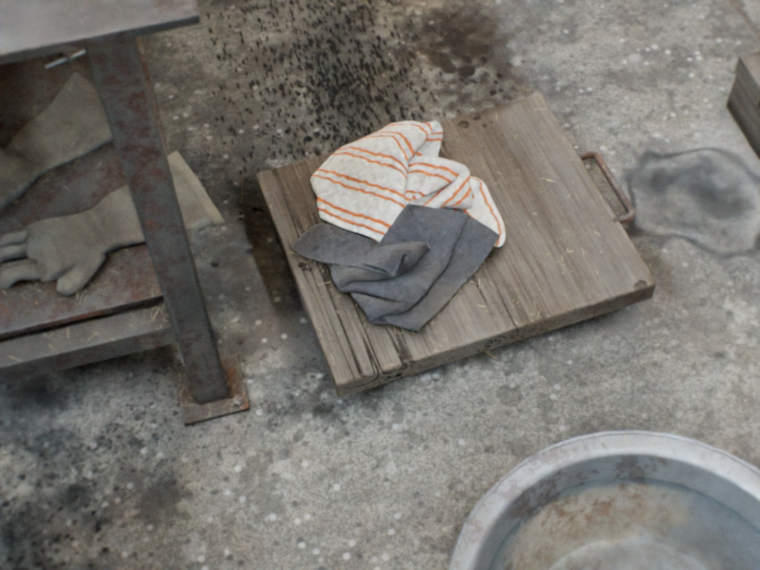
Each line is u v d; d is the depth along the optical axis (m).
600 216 1.768
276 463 1.678
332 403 1.733
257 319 1.825
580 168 1.824
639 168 1.985
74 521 1.632
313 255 1.726
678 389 1.731
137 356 1.791
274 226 1.791
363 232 1.738
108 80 1.177
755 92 1.934
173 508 1.641
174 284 1.476
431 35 2.190
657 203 1.939
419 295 1.656
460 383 1.747
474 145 1.859
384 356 1.632
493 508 1.470
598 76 2.115
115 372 1.775
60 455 1.695
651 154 2.002
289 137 2.048
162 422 1.722
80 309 1.561
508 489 1.484
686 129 2.034
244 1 2.259
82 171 1.705
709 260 1.868
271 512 1.633
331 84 2.120
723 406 1.713
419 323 1.644
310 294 1.698
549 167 1.827
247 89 2.120
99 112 1.740
